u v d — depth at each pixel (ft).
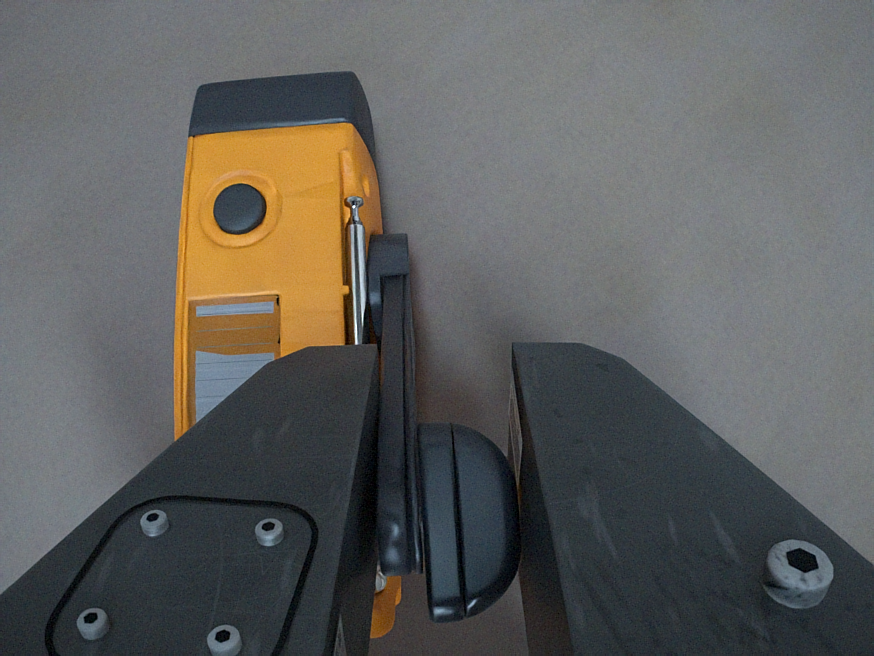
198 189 0.429
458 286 0.607
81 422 0.577
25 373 0.585
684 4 0.675
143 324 0.596
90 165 0.628
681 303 0.607
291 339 0.404
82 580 0.180
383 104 0.643
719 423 0.585
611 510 0.207
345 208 0.442
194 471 0.229
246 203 0.420
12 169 0.627
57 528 0.557
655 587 0.177
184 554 0.191
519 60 0.655
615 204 0.625
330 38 0.658
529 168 0.631
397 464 0.274
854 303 0.610
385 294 0.421
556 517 0.205
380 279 0.442
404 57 0.654
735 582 0.177
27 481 0.565
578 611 0.170
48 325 0.595
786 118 0.649
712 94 0.652
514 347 0.308
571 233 0.619
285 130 0.443
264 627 0.167
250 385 0.282
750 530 0.196
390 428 0.295
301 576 0.183
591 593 0.176
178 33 0.659
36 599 0.172
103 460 0.571
